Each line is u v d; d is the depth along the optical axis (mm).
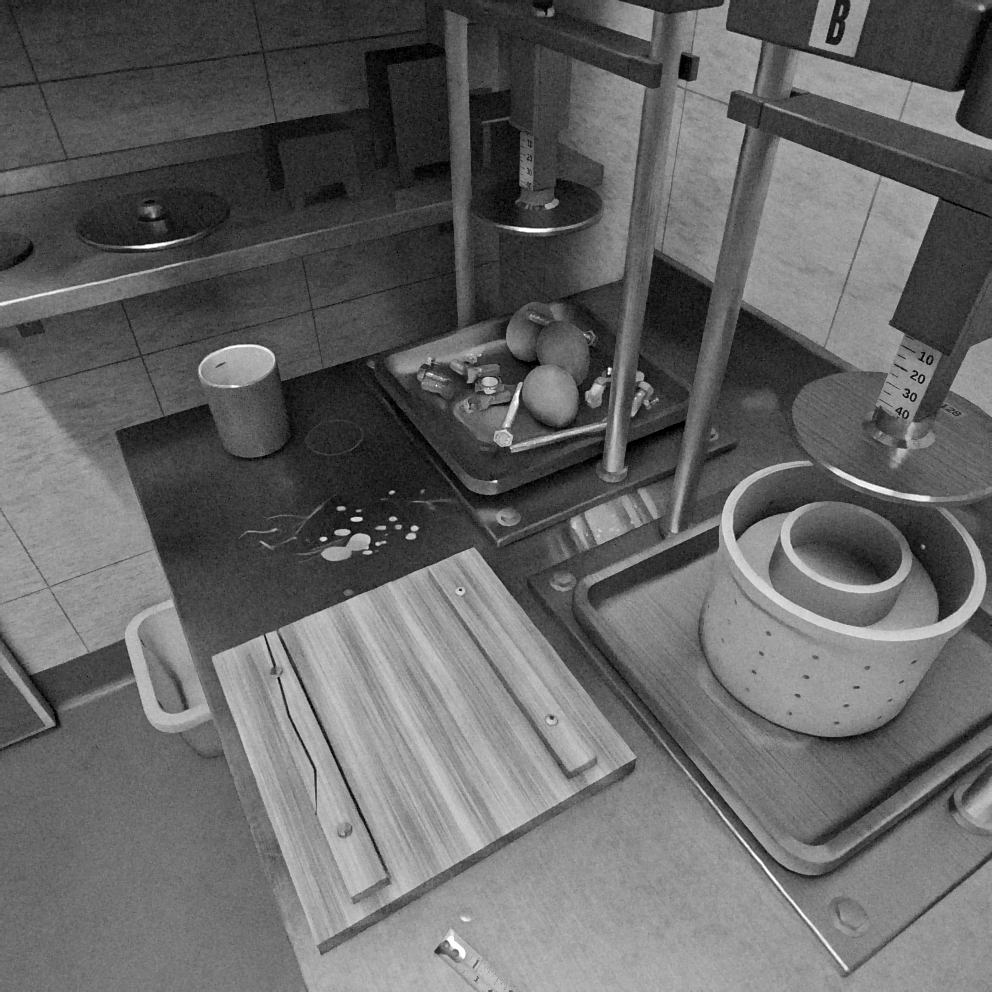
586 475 777
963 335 393
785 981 456
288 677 580
